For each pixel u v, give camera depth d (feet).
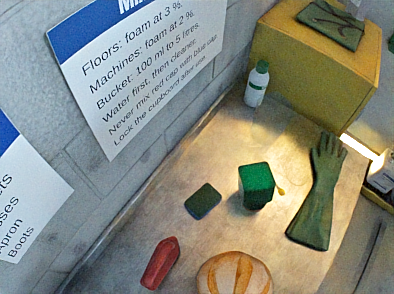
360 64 2.371
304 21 2.605
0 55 0.631
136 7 1.085
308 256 2.246
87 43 0.972
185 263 2.209
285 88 3.096
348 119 2.795
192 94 2.266
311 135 2.935
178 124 2.364
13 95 0.779
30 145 0.976
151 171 2.405
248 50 2.937
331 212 2.394
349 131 5.859
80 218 1.692
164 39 1.438
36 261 1.391
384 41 3.580
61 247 1.625
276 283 2.122
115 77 1.266
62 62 0.912
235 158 2.752
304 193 2.574
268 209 2.484
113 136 1.544
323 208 2.428
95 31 0.970
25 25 0.657
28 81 0.816
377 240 5.003
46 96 0.944
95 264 2.150
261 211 2.473
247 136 2.892
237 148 2.812
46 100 0.955
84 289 2.014
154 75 1.571
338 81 2.516
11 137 0.853
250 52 2.998
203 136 2.873
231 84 3.009
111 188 1.889
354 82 2.380
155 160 2.349
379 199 5.287
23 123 0.895
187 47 1.715
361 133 5.628
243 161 2.737
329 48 2.447
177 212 2.446
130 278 2.112
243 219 2.430
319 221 2.361
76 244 1.813
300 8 2.858
